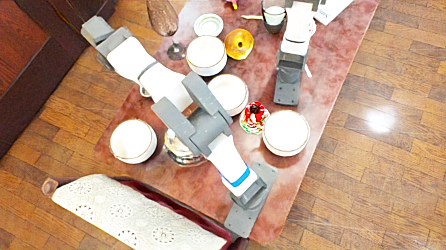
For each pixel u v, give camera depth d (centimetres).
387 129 153.6
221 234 88.9
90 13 181.1
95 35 66.2
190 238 73.1
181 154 77.3
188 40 106.5
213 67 93.9
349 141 153.2
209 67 93.5
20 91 160.7
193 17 109.8
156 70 53.3
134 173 91.4
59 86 181.4
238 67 100.8
